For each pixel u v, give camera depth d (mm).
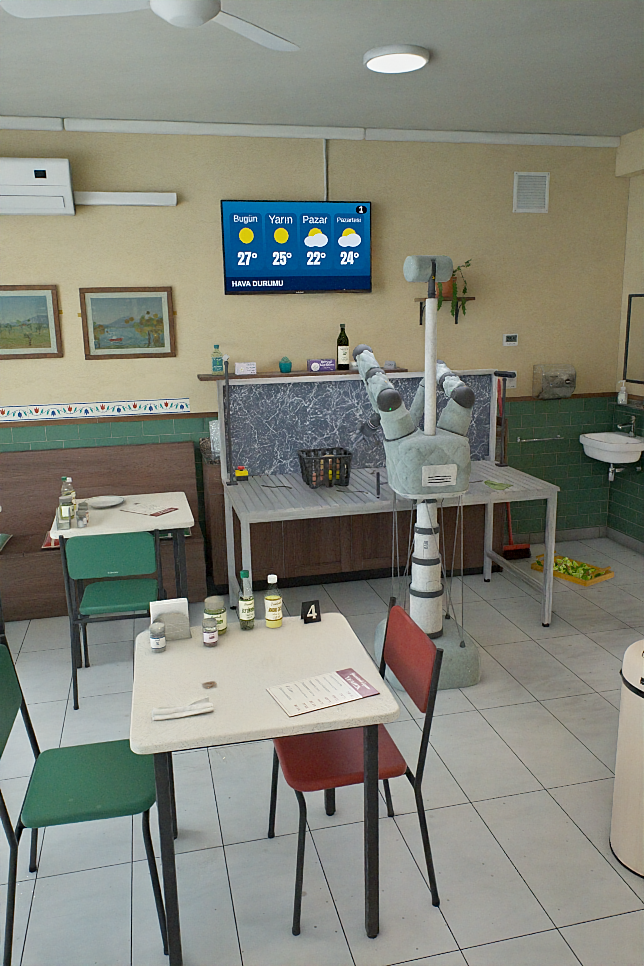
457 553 5068
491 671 3773
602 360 5577
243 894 2362
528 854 2508
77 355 4731
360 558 4979
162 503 4205
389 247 5036
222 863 2497
